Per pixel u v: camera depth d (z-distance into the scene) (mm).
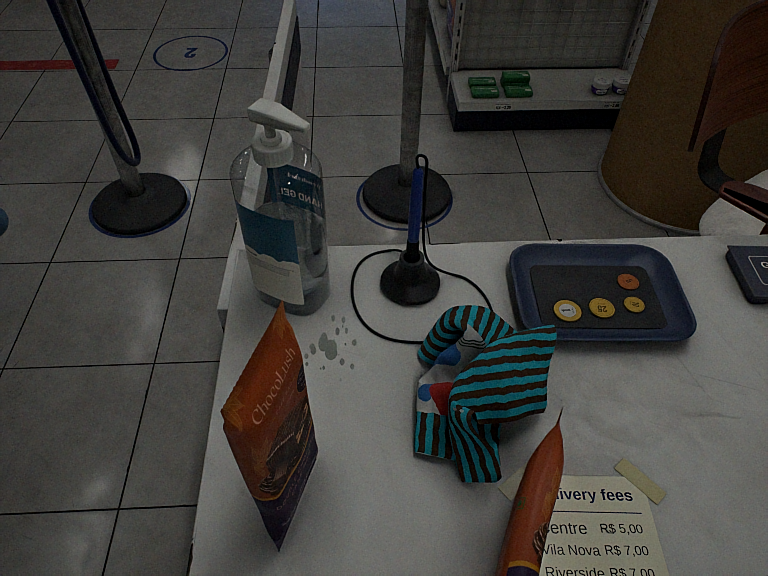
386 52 2854
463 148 2344
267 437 336
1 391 1588
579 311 589
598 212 2101
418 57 1736
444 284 621
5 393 1584
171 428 1522
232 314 591
